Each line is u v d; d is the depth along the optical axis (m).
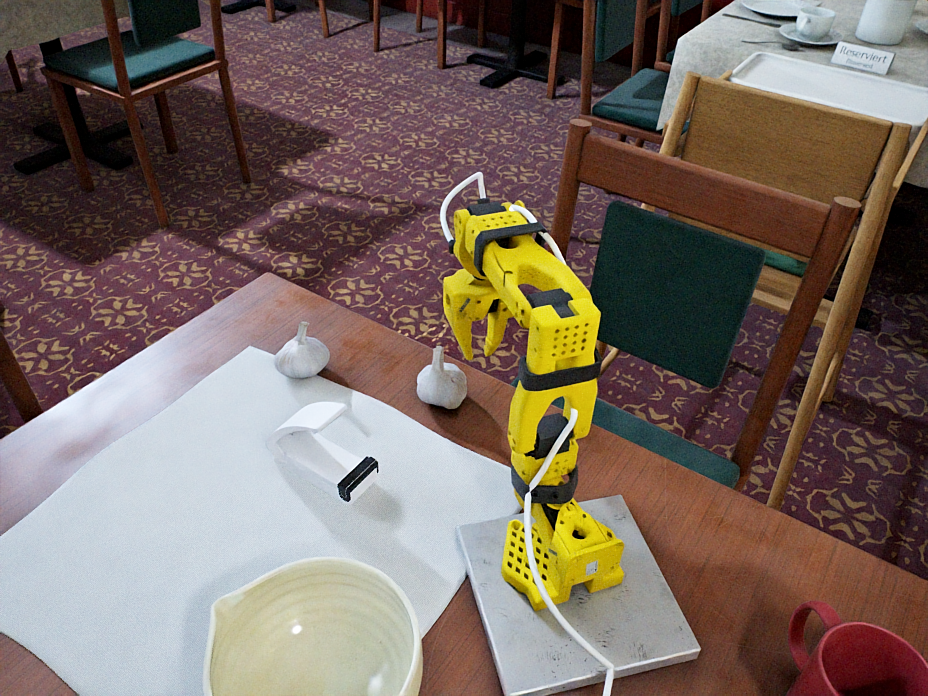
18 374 1.186
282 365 0.871
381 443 0.824
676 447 1.208
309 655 0.623
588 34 2.137
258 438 0.825
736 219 1.036
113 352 2.063
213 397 0.871
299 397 0.875
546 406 0.615
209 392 0.877
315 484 0.774
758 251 1.044
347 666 0.618
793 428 1.504
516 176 2.905
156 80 2.385
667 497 0.780
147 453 0.804
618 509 0.744
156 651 0.638
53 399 1.920
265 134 3.122
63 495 0.758
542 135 3.191
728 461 1.191
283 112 3.293
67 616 0.660
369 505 0.760
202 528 0.734
